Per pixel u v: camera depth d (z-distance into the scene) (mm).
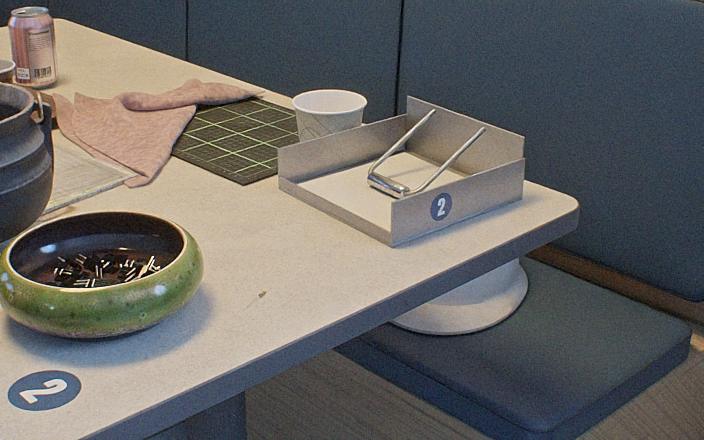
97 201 1152
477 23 1671
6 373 829
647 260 1522
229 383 840
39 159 995
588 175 1570
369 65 1869
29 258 957
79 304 831
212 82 1460
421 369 1375
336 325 912
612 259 1570
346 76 1919
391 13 1809
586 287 1573
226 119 1399
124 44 1773
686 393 1497
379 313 949
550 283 1581
